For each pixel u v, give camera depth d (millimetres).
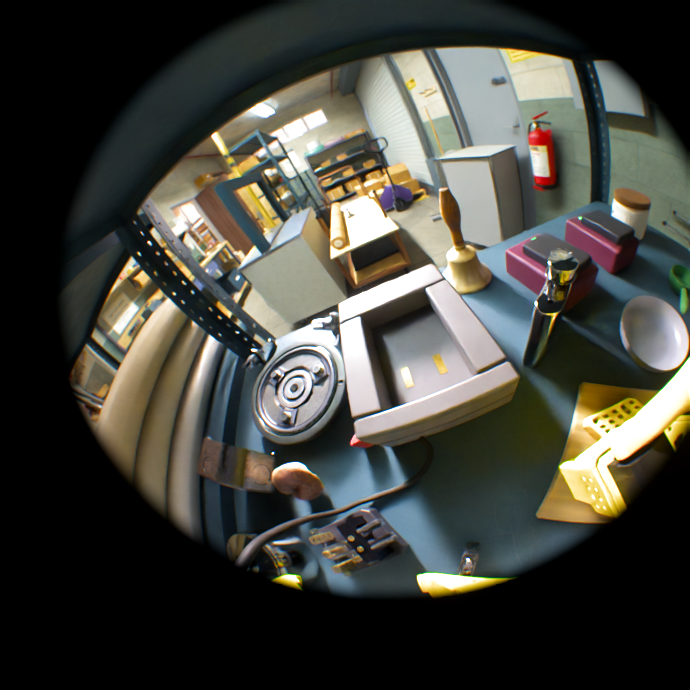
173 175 2381
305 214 1778
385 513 131
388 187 2947
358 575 66
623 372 137
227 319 348
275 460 185
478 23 98
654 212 458
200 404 262
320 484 161
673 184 286
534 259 246
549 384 177
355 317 260
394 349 244
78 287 120
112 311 1062
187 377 286
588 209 350
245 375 353
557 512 71
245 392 318
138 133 72
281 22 53
